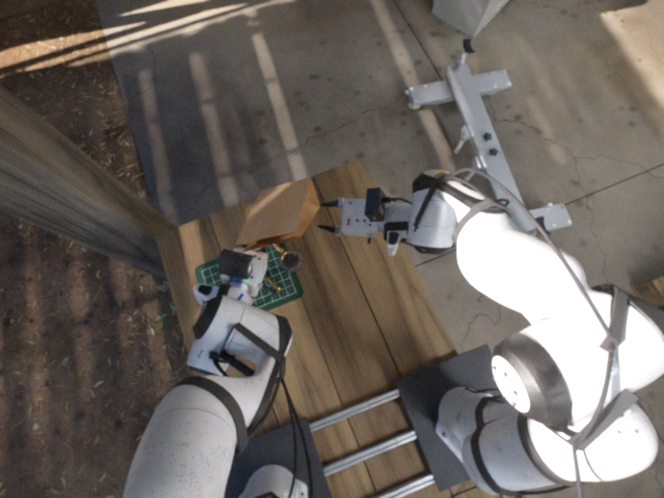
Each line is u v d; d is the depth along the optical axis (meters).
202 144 2.182
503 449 0.600
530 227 1.802
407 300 1.103
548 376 0.393
